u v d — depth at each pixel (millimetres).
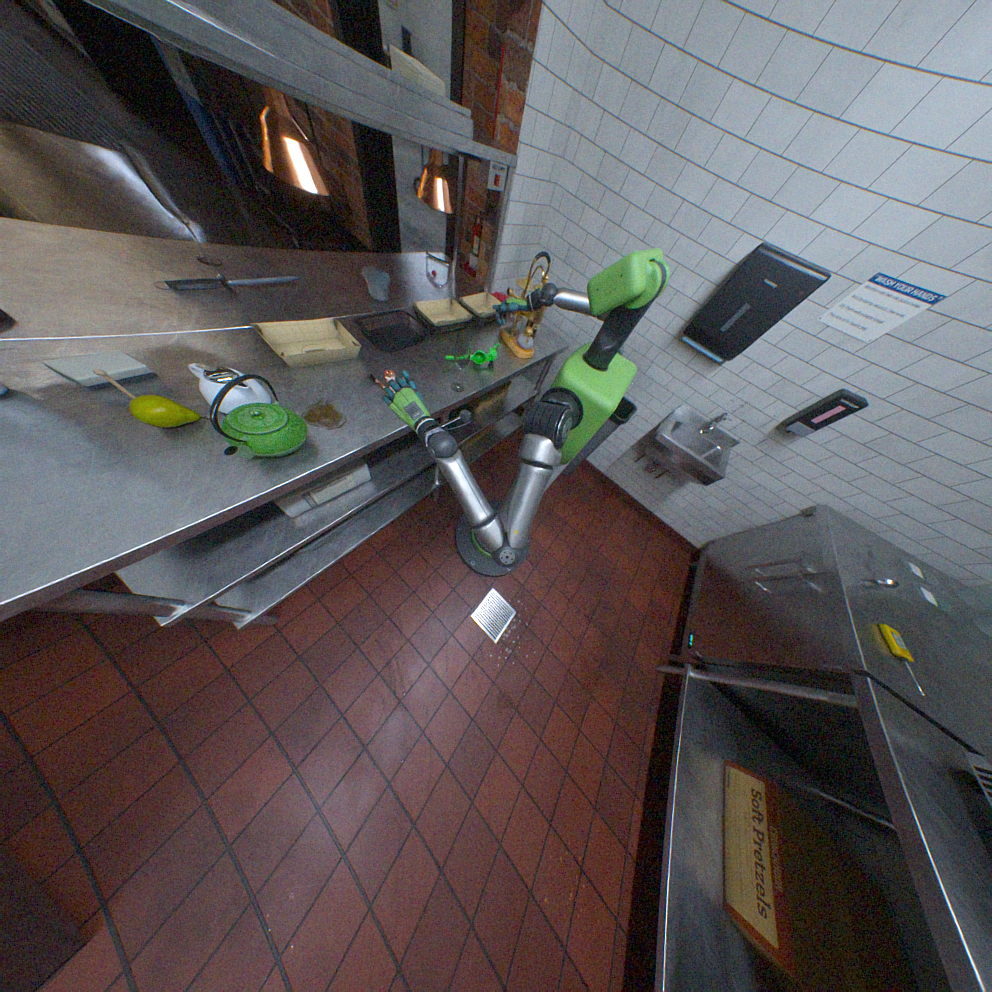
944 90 919
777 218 1132
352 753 1082
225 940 881
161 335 763
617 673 1528
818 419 1290
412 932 956
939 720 924
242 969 871
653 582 1942
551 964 1014
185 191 2703
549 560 1775
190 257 953
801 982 881
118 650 1077
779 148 1069
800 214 1103
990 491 1232
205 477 604
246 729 1047
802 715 1217
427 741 1154
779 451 1499
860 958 950
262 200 2986
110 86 3066
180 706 1041
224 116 2591
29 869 877
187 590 772
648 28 1123
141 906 878
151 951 858
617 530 2109
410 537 1574
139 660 1074
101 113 2860
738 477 1683
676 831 1081
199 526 566
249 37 638
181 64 2427
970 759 834
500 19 1559
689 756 1217
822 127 1016
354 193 2749
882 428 1269
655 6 1099
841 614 1085
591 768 1280
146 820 931
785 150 1065
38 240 811
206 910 892
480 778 1149
